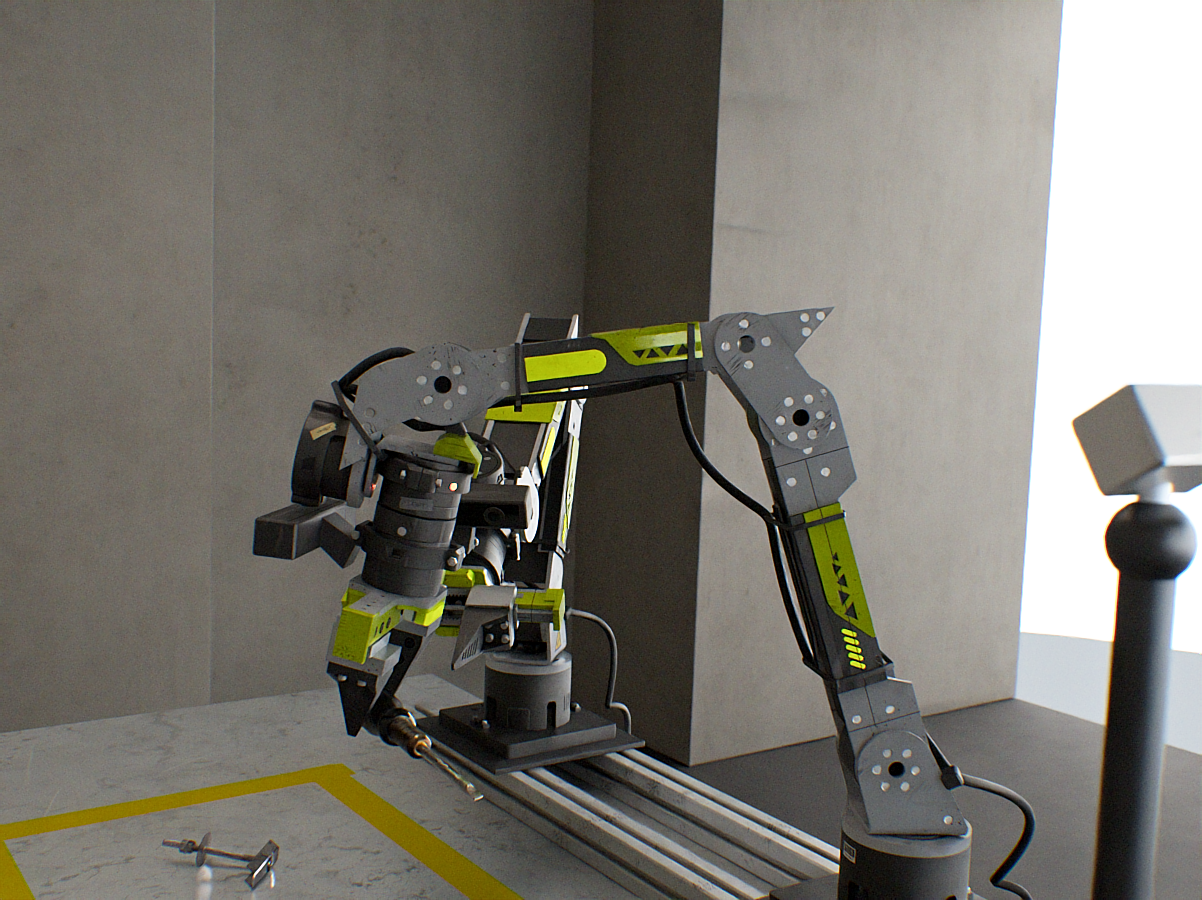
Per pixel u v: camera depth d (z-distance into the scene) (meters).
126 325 2.505
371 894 1.080
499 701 1.348
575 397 0.936
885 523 3.976
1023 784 3.573
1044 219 4.279
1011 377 4.262
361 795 1.305
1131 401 0.379
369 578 0.889
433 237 3.663
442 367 0.859
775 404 0.875
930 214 3.954
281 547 0.854
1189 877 2.980
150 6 2.472
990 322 4.171
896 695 0.905
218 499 3.377
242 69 3.300
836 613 0.891
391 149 3.561
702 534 3.548
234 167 3.314
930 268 3.978
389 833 1.210
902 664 4.089
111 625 2.546
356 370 0.879
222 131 3.287
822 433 0.878
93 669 2.534
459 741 1.344
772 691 3.765
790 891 0.974
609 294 3.868
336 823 1.230
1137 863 0.399
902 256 3.900
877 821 0.908
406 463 0.867
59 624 2.488
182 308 2.564
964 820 0.950
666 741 3.690
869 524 3.934
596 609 3.967
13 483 2.415
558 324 1.387
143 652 2.588
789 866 1.108
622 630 3.856
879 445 3.925
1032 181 4.223
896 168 3.847
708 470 0.971
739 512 3.619
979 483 4.221
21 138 2.364
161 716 1.538
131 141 2.476
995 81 4.067
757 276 3.570
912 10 3.819
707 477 3.538
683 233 3.568
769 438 0.882
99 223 2.457
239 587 3.434
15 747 1.410
